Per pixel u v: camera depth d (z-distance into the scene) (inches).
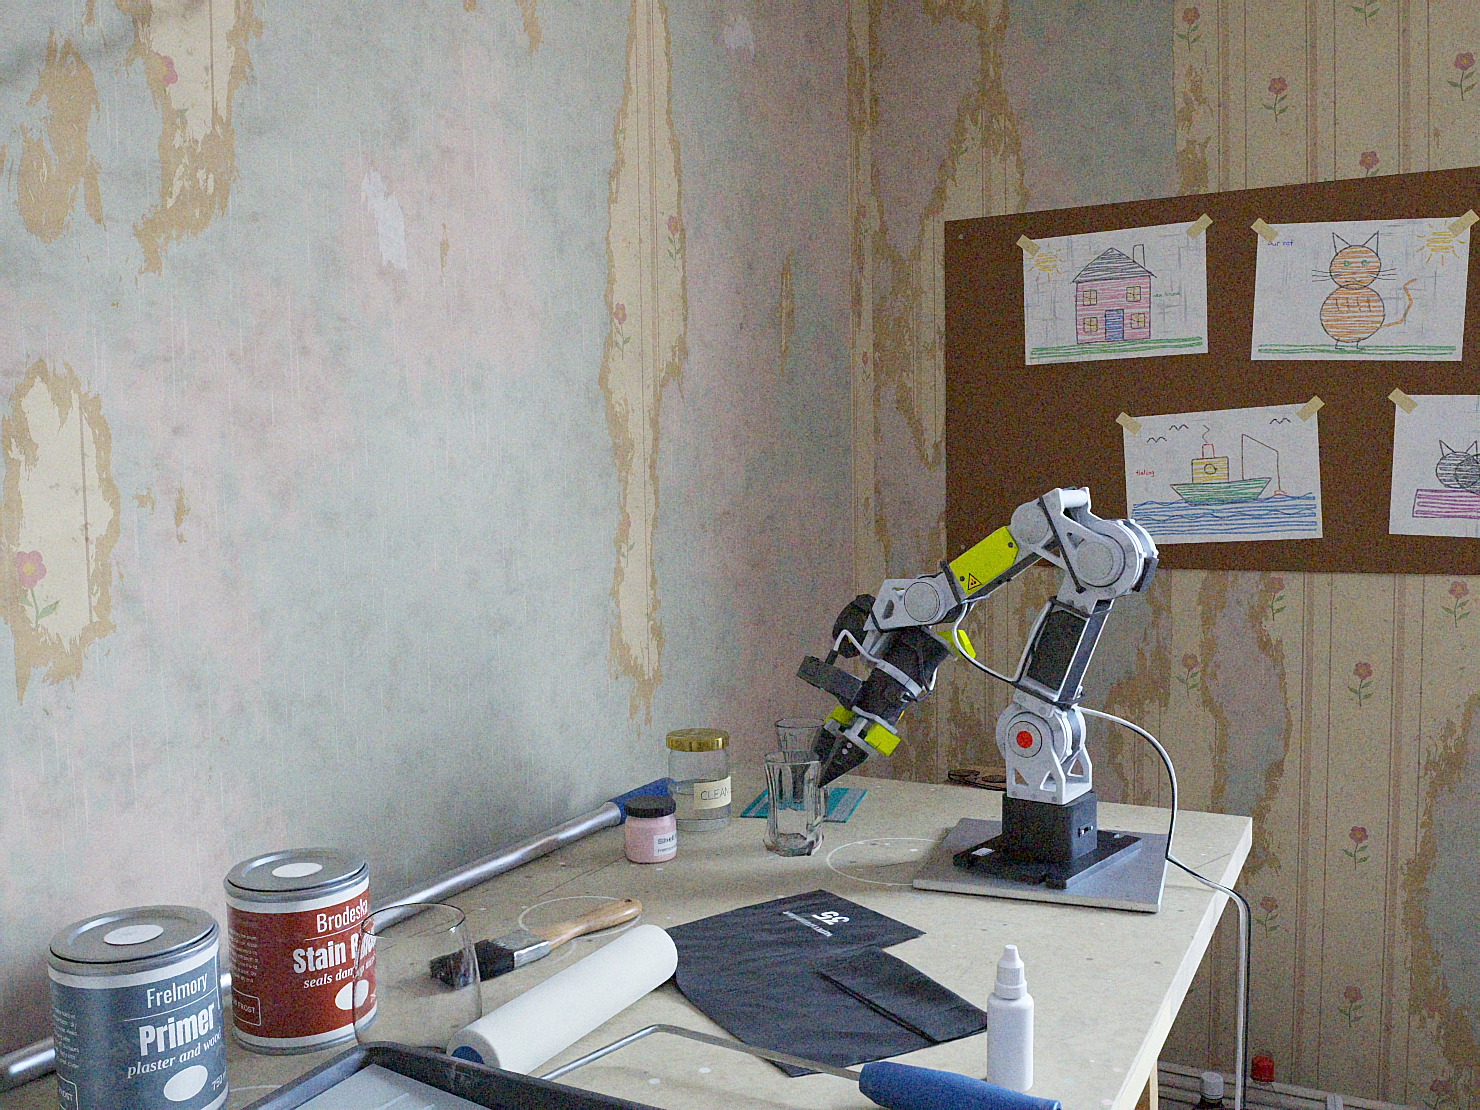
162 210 39.72
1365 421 76.05
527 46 55.82
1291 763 79.65
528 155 56.07
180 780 40.76
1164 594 82.75
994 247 86.35
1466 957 75.45
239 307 42.48
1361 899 78.15
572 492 59.53
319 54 45.27
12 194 35.33
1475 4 71.76
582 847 55.46
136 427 39.11
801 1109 32.17
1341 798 78.35
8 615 35.55
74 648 37.39
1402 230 74.29
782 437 78.84
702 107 69.43
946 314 88.33
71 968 29.94
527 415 56.43
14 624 35.71
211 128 41.27
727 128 71.95
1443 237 73.27
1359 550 76.71
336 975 36.02
